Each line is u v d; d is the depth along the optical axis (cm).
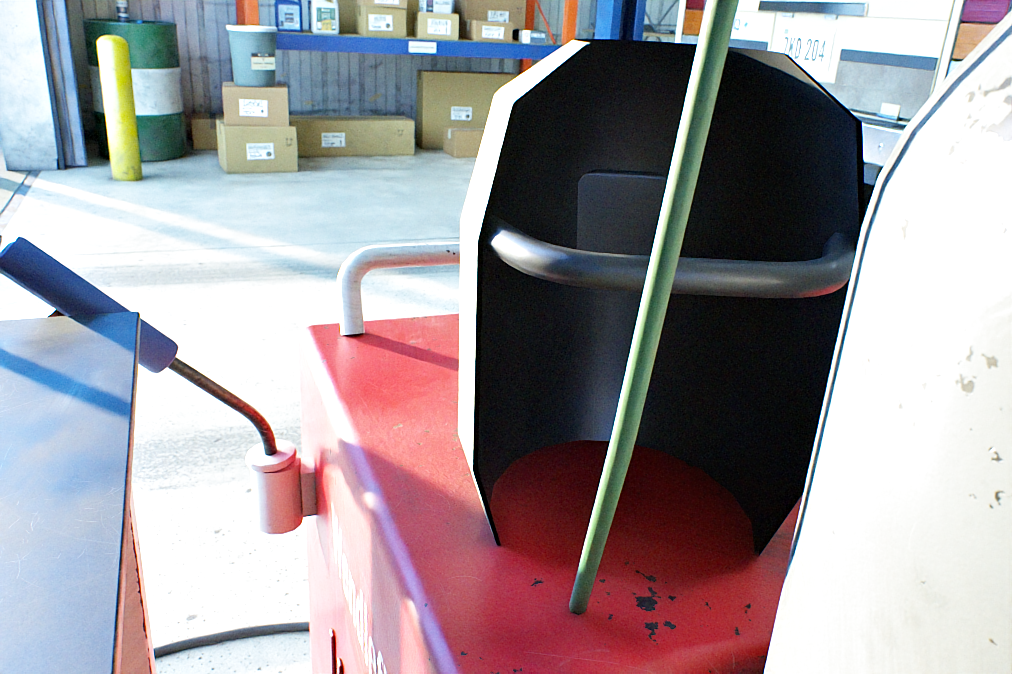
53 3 496.0
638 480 60.4
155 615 158.1
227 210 450.4
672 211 29.2
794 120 51.4
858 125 43.5
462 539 52.6
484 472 56.7
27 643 34.0
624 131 58.3
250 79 530.4
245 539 181.6
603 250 61.8
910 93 273.7
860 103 294.0
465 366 49.1
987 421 20.3
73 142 526.7
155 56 542.3
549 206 59.6
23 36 489.0
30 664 32.9
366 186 527.6
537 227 59.5
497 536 53.1
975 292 20.3
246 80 530.8
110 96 483.8
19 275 65.6
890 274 23.7
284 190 503.7
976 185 20.7
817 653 27.3
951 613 21.8
